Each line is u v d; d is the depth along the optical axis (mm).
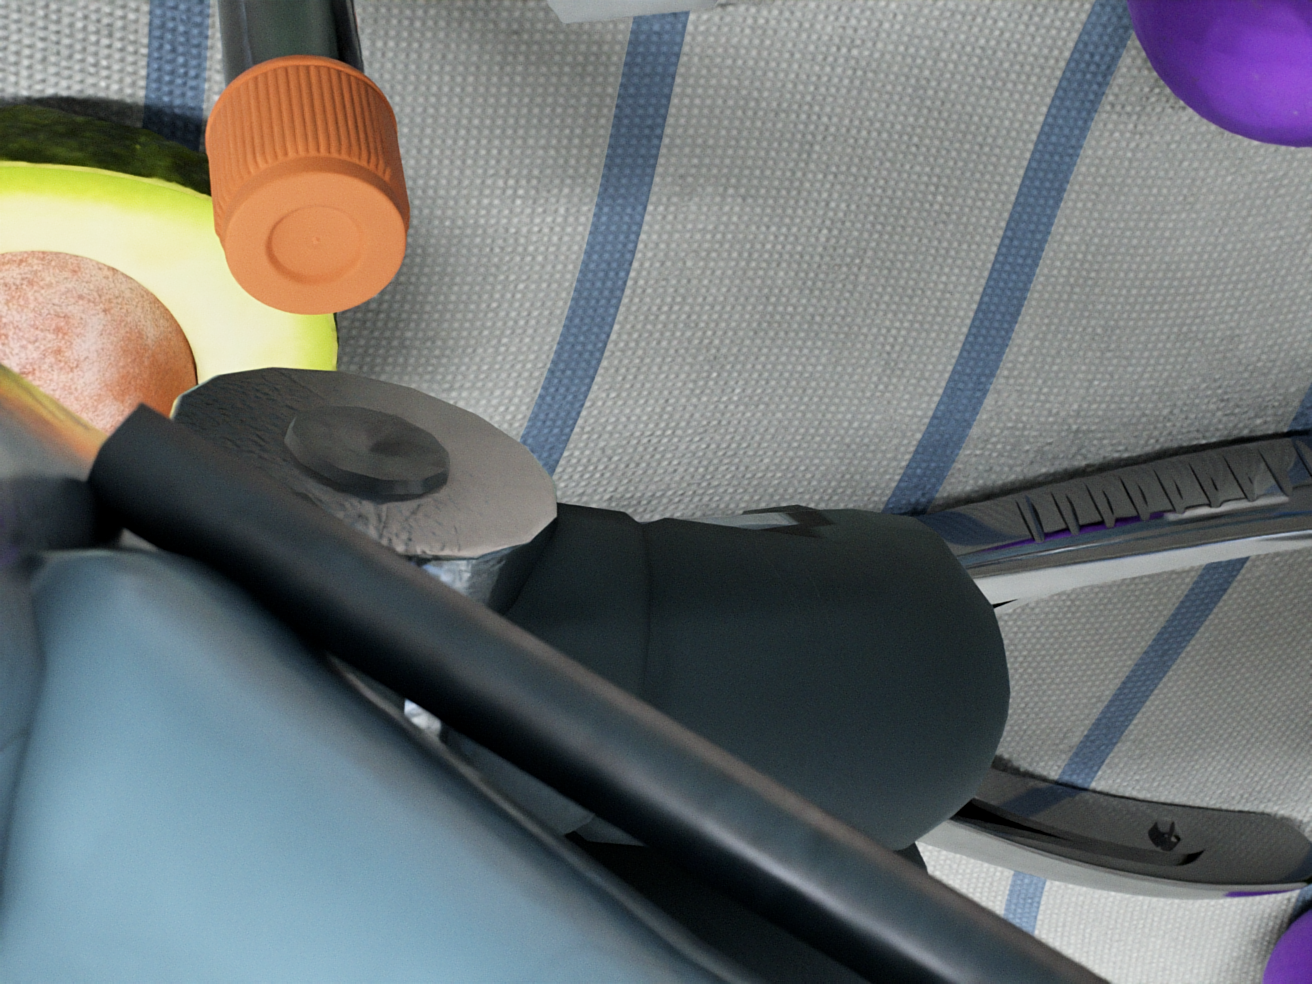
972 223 323
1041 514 349
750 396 338
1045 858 396
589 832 98
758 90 301
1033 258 330
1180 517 348
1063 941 450
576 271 316
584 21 270
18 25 276
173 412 92
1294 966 439
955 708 98
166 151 261
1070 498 351
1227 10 262
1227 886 414
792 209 316
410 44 287
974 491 360
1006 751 406
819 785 96
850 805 98
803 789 96
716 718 94
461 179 303
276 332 272
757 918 109
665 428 339
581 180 306
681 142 305
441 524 89
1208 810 427
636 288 320
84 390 257
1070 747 409
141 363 262
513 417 332
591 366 328
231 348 273
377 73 289
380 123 210
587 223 311
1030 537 347
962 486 359
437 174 301
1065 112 313
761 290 325
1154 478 352
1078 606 383
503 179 304
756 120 305
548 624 92
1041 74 308
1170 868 411
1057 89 310
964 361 341
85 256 260
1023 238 327
